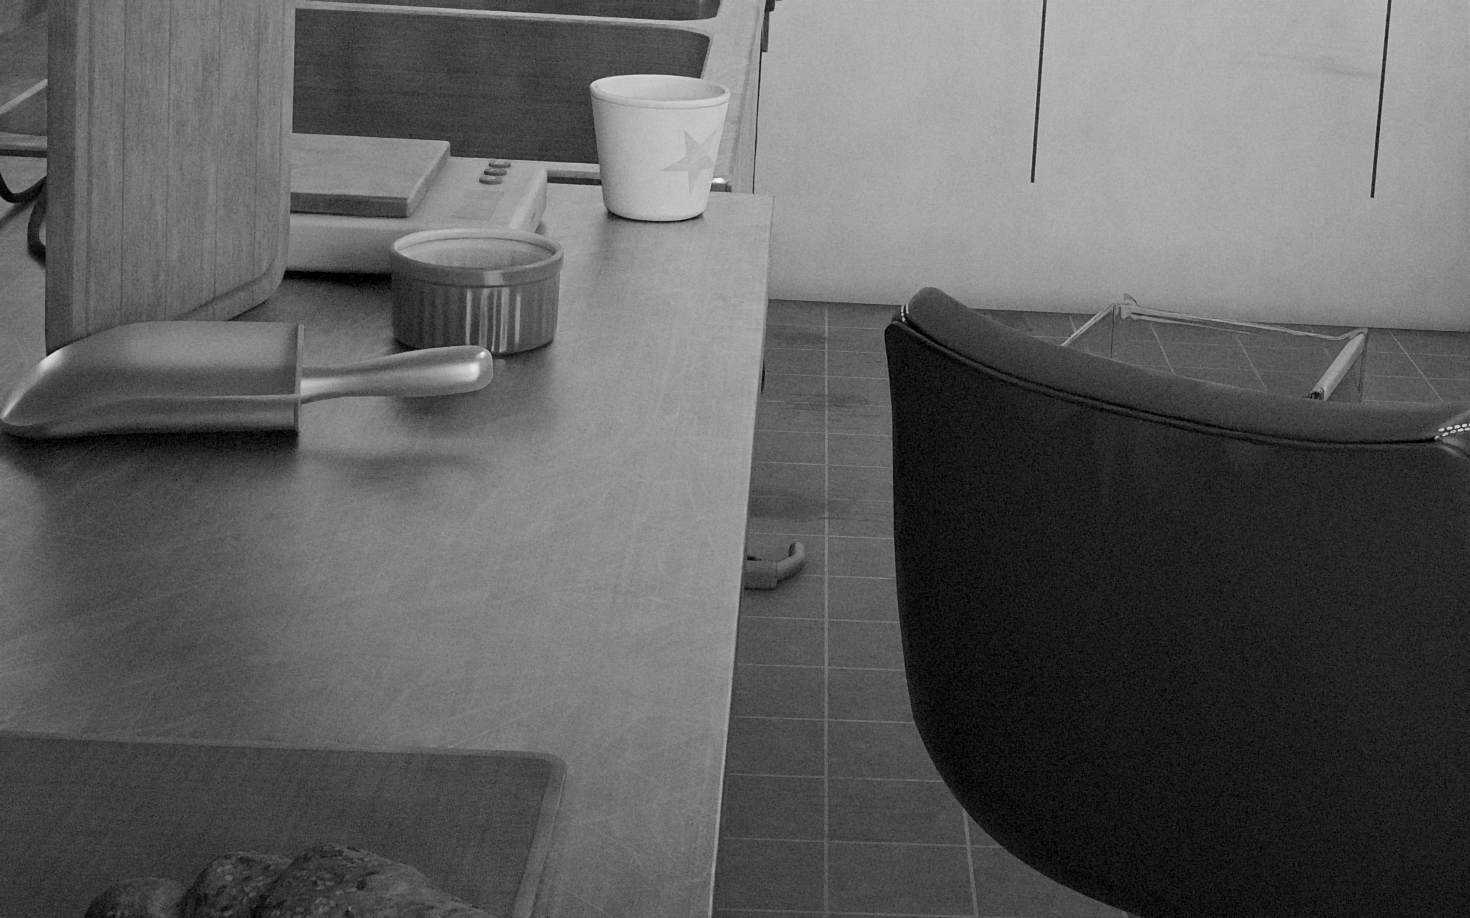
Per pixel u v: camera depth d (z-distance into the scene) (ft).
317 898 2.274
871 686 10.432
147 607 3.280
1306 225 16.172
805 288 16.025
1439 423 4.988
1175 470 5.194
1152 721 5.410
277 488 3.729
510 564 3.503
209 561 3.442
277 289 4.738
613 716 3.057
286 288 4.749
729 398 4.282
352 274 4.872
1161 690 5.373
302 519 3.615
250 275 4.581
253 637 3.211
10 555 3.417
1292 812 5.323
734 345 4.582
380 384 3.989
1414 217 16.210
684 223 5.430
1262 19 15.953
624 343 4.550
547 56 7.852
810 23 15.773
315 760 2.870
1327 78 16.037
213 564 3.433
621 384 4.317
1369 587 5.101
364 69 7.819
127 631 3.203
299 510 3.648
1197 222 16.124
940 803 9.459
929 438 5.576
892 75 15.855
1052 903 8.784
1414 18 16.014
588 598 3.404
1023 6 15.843
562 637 3.274
